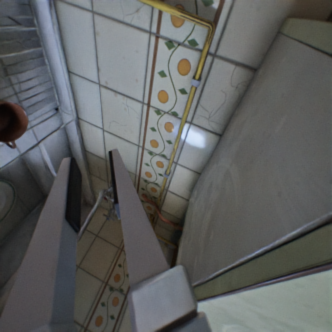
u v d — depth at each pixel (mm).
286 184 120
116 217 955
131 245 55
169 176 569
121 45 363
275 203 125
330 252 79
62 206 62
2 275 622
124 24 337
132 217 61
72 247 64
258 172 166
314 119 115
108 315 675
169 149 495
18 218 726
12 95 373
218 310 200
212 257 205
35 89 443
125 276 775
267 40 269
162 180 598
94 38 378
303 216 97
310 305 108
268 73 234
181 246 416
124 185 71
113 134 551
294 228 100
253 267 128
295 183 112
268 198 135
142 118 463
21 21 362
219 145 387
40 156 588
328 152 95
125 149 571
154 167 571
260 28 264
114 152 85
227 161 282
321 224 88
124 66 390
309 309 112
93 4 335
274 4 243
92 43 386
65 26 386
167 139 474
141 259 52
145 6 304
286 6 240
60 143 601
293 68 169
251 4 252
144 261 52
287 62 187
